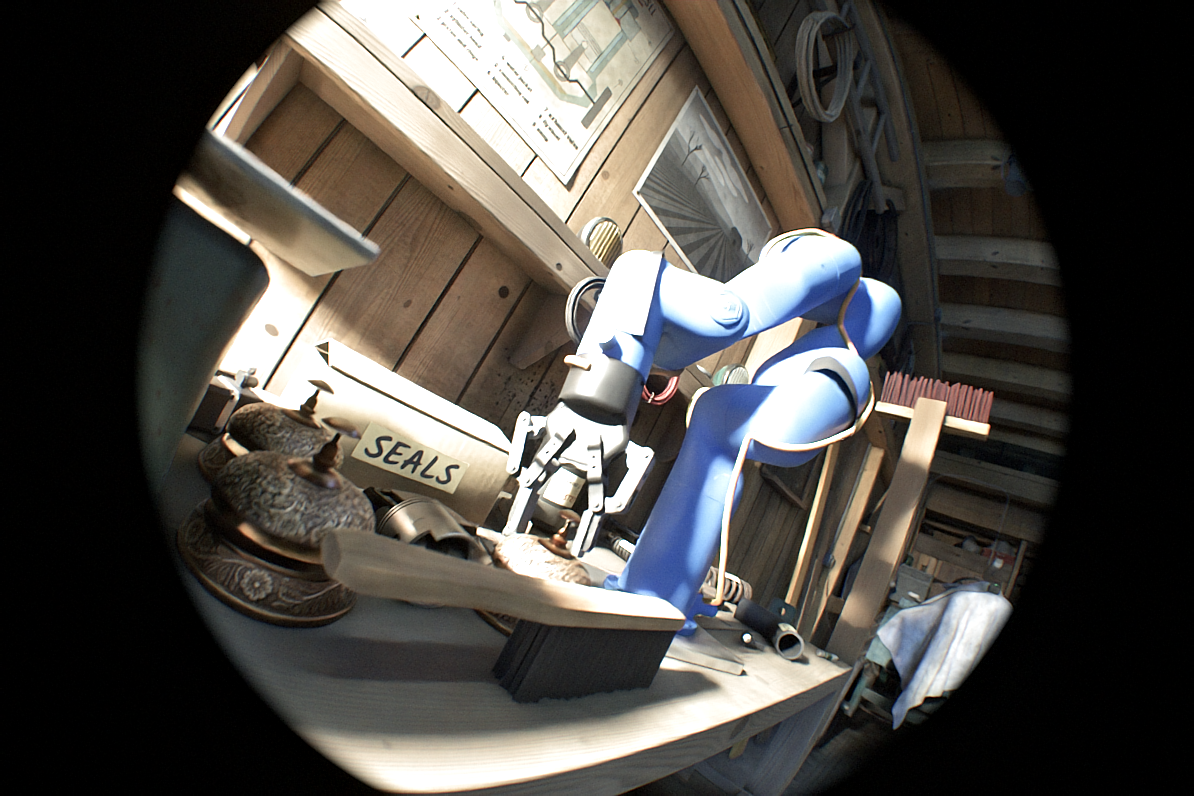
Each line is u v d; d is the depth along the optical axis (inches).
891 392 43.00
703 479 19.13
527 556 12.28
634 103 37.21
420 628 9.30
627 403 14.41
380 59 16.31
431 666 8.11
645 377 15.31
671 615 12.27
